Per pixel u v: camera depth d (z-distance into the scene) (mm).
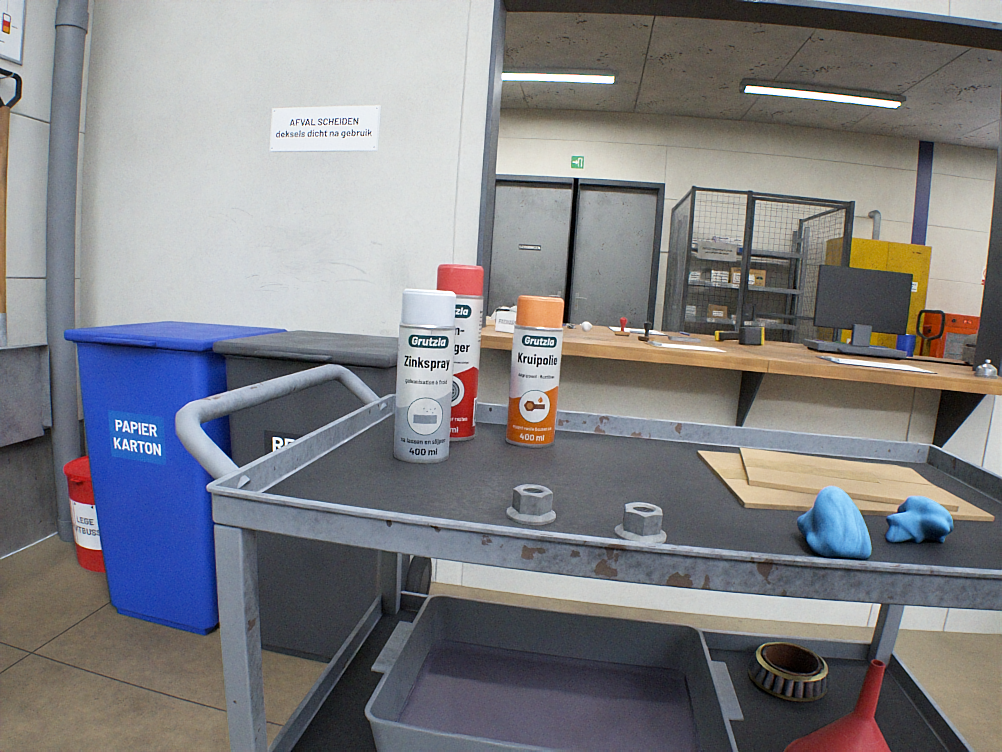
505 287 7373
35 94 1999
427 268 2118
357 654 891
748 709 800
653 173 6808
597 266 7164
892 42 4036
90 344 1626
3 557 2063
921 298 6024
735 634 953
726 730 635
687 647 859
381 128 2073
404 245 2120
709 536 546
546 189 7130
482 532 470
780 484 680
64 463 2223
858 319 2242
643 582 455
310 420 1560
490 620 906
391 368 1524
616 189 7001
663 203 6833
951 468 797
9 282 2014
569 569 463
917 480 717
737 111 6234
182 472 1658
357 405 1531
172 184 2230
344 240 2151
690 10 1937
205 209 2222
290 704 1514
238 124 2154
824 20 1860
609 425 939
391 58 2032
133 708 1407
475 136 2027
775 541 539
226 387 1726
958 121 5421
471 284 812
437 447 727
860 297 2230
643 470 753
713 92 5738
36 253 2121
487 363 2132
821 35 4136
